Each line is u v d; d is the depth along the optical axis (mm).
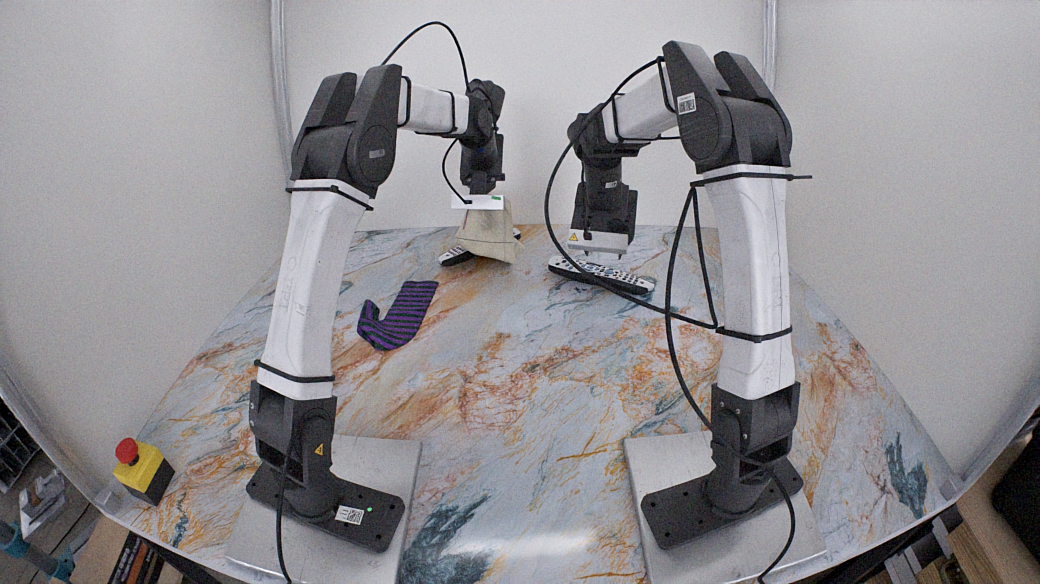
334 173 327
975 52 243
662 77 356
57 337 286
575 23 819
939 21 284
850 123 591
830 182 698
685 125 325
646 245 983
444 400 562
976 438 304
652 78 387
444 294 800
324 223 334
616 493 431
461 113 514
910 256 479
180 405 507
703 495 392
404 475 438
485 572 350
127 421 414
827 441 452
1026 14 146
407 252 965
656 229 1071
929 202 417
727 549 339
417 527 393
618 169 585
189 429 468
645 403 550
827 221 727
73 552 690
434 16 802
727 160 299
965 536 349
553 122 953
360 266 911
